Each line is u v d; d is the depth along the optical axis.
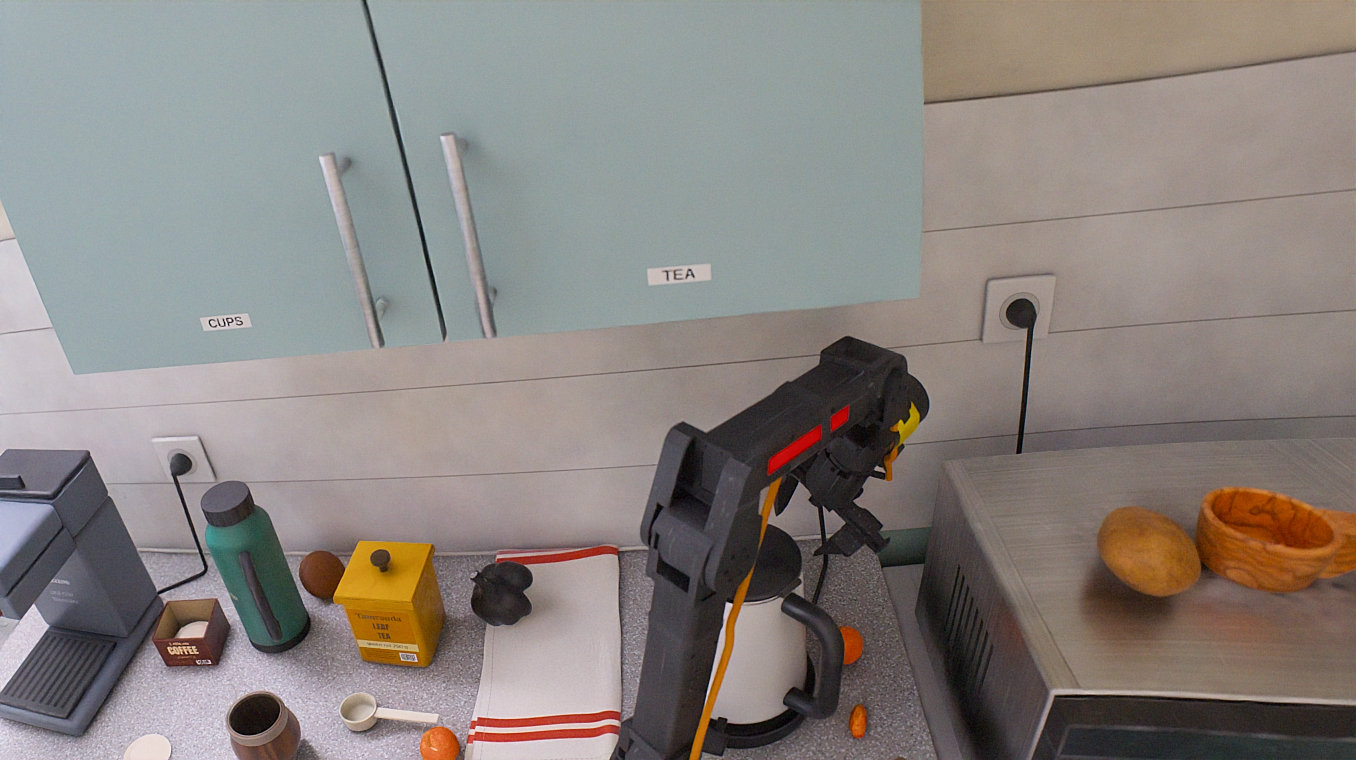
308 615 1.197
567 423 1.087
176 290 0.784
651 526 0.678
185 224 0.746
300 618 1.163
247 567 1.052
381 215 0.689
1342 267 0.697
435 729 0.933
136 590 1.237
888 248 0.575
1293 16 0.622
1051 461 0.772
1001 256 0.808
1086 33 0.682
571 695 0.963
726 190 0.596
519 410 1.098
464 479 1.179
